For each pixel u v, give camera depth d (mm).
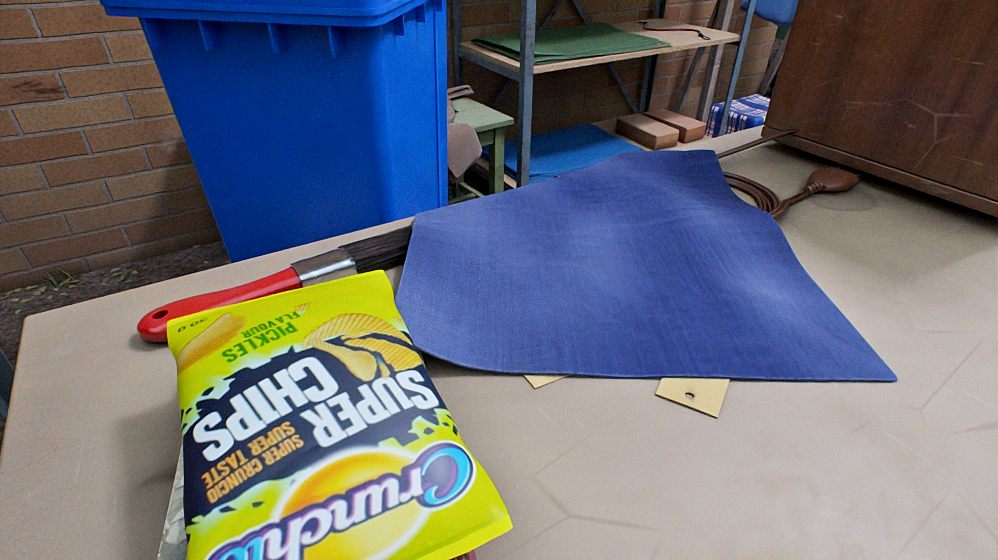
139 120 1635
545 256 410
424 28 963
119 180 1683
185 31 803
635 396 296
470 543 193
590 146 2235
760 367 311
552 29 2072
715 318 346
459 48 1976
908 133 472
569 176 522
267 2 724
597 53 1825
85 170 1627
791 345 326
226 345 237
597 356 319
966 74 428
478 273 389
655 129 2230
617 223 452
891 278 389
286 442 202
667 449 267
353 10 707
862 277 390
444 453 211
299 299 267
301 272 365
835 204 484
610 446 269
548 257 409
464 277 384
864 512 240
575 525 235
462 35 2020
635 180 501
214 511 187
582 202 483
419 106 991
